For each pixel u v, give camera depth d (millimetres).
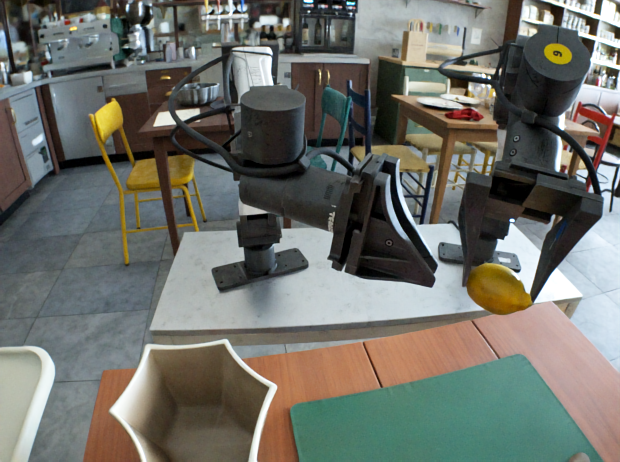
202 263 774
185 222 2271
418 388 423
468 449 348
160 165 1541
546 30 253
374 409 397
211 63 466
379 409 397
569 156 2433
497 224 717
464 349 482
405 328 670
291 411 392
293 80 3198
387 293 712
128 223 2237
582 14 3879
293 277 747
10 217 2260
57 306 1527
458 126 1693
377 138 4024
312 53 3377
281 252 805
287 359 464
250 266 726
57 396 1116
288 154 316
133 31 2832
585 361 451
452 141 1786
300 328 633
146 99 2960
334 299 693
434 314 661
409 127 3668
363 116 3534
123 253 1943
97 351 1330
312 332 644
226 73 444
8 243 1962
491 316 540
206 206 2469
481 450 346
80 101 2797
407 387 424
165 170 1559
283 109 286
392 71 3553
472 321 532
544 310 550
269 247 716
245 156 331
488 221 724
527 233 2303
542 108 277
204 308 654
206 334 616
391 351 480
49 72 2654
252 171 323
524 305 309
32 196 2573
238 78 466
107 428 350
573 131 1869
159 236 2114
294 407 397
